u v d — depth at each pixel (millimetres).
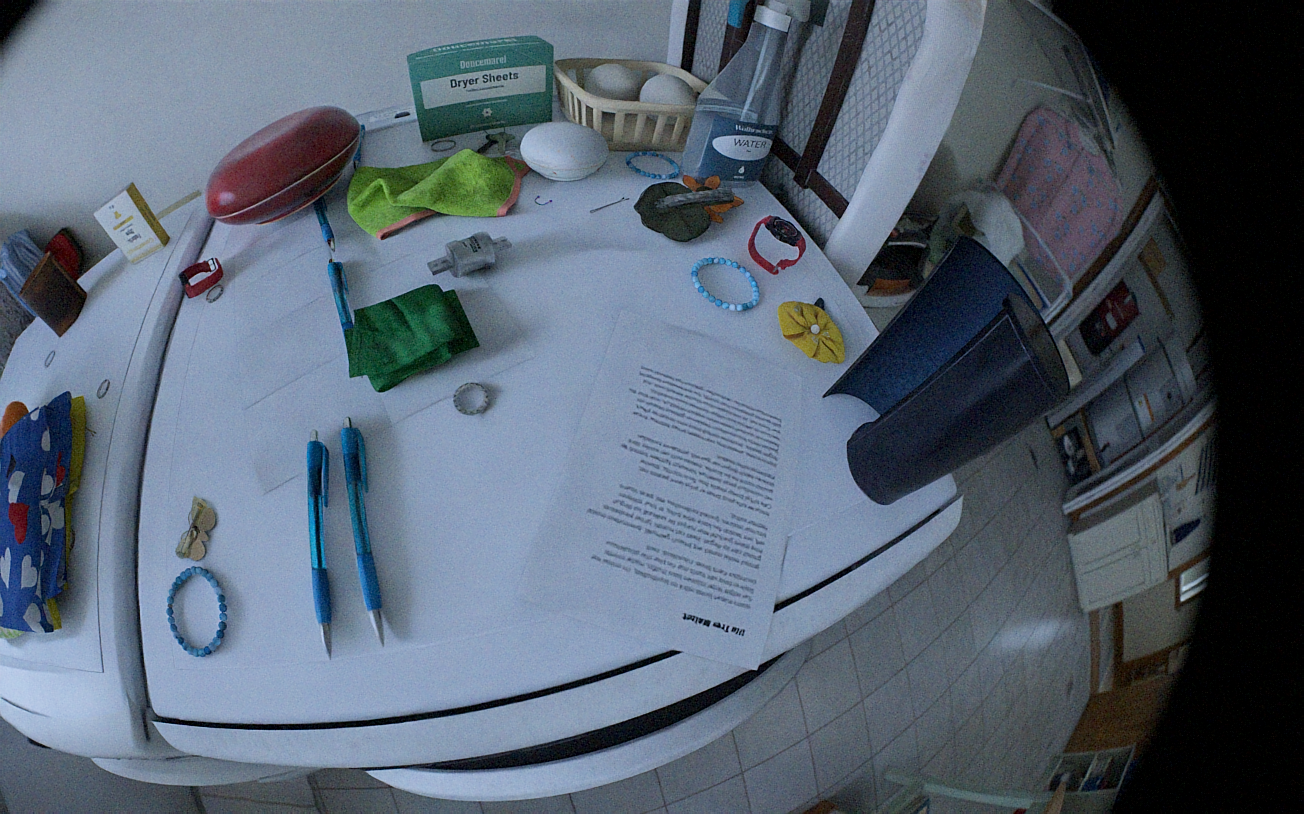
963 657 950
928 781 606
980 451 145
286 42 328
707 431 254
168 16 166
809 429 257
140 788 520
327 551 222
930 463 177
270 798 807
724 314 295
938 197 841
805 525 230
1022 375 100
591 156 329
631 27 446
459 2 365
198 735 165
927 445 174
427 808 860
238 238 347
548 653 204
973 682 895
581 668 201
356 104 480
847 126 272
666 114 344
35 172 190
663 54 499
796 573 219
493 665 201
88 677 158
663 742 248
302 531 226
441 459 246
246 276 317
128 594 204
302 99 431
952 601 1052
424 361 259
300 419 255
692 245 327
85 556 198
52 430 208
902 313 180
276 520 228
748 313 297
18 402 224
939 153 657
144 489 232
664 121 353
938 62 112
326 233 316
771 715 964
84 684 154
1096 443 945
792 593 216
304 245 329
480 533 229
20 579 140
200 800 748
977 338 127
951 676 928
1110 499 758
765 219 283
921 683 940
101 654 169
